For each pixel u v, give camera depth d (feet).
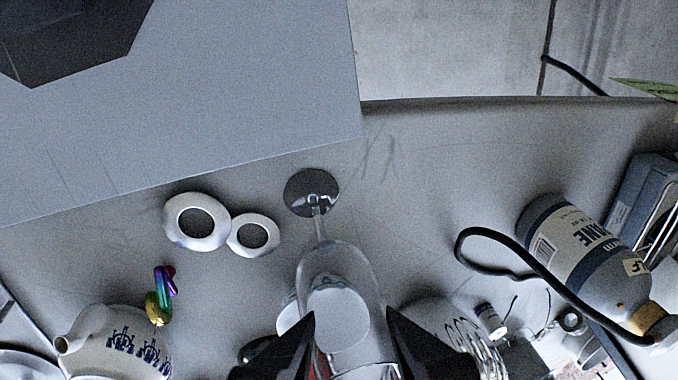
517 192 1.343
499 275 1.567
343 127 0.913
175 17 0.677
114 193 0.860
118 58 0.689
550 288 1.850
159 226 1.077
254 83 0.802
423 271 1.459
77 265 1.083
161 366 1.097
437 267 1.467
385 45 3.240
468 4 3.147
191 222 1.097
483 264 1.538
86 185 0.827
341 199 1.173
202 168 0.886
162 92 0.758
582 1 3.314
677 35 3.822
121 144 0.797
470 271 1.541
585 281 1.032
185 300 1.274
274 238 1.149
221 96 0.800
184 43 0.712
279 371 0.370
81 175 0.809
